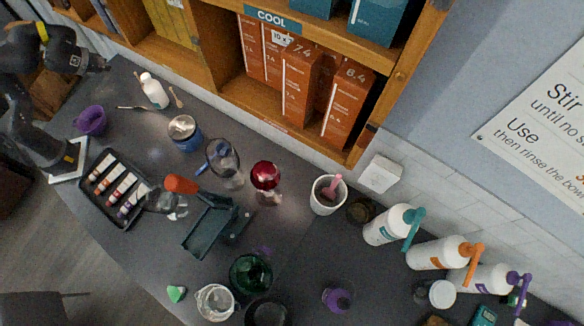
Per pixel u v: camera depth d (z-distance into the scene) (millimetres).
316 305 645
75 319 1286
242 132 862
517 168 345
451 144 413
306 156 797
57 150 701
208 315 588
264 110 446
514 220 438
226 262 688
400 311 635
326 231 733
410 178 563
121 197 749
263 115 442
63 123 869
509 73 252
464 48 269
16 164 1452
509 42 225
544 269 490
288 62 309
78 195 747
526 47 215
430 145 450
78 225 1564
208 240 609
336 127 369
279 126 439
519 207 412
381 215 608
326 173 808
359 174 694
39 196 1633
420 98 379
